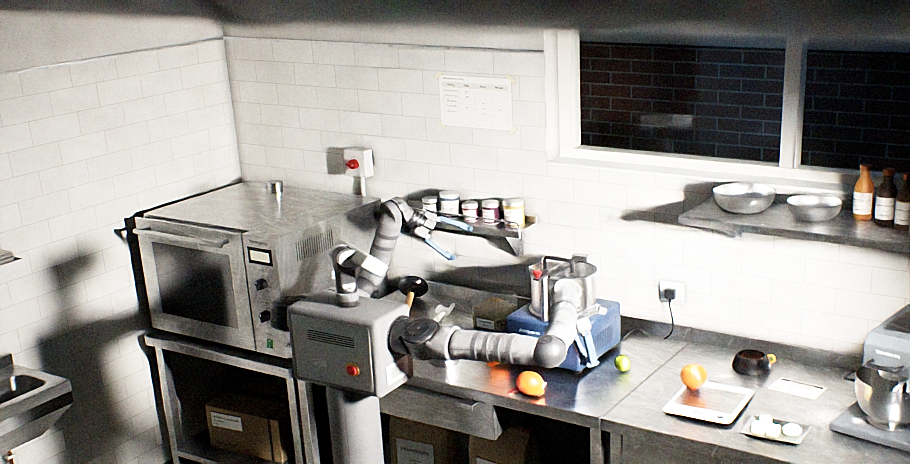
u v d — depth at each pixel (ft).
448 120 13.570
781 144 11.821
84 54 13.290
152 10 2.698
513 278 13.849
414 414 12.327
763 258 12.025
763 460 10.192
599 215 12.908
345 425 11.025
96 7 2.783
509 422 12.066
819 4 1.804
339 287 10.733
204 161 15.120
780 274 11.984
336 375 10.844
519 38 12.714
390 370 10.718
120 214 14.082
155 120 14.308
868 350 10.210
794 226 10.855
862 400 10.340
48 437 13.726
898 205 10.541
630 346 12.672
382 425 15.574
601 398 11.413
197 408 15.763
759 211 11.250
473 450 13.381
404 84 13.743
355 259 10.547
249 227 13.296
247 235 13.018
